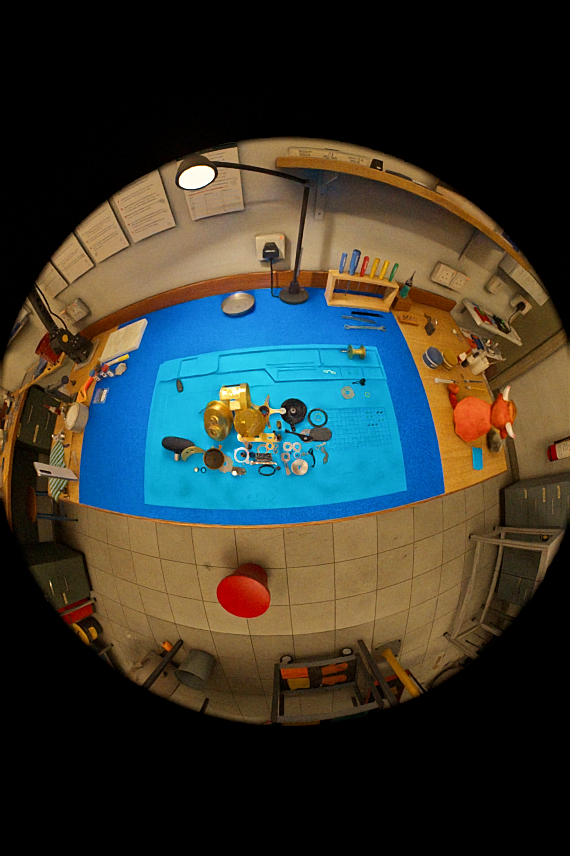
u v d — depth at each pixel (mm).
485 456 423
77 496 370
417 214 251
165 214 236
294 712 516
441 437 439
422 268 446
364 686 633
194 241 359
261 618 916
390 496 398
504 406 286
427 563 1006
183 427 432
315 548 1072
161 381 461
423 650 723
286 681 623
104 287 377
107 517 1053
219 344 502
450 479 407
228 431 401
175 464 408
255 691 638
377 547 1066
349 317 529
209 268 472
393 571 1008
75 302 340
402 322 543
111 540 1002
